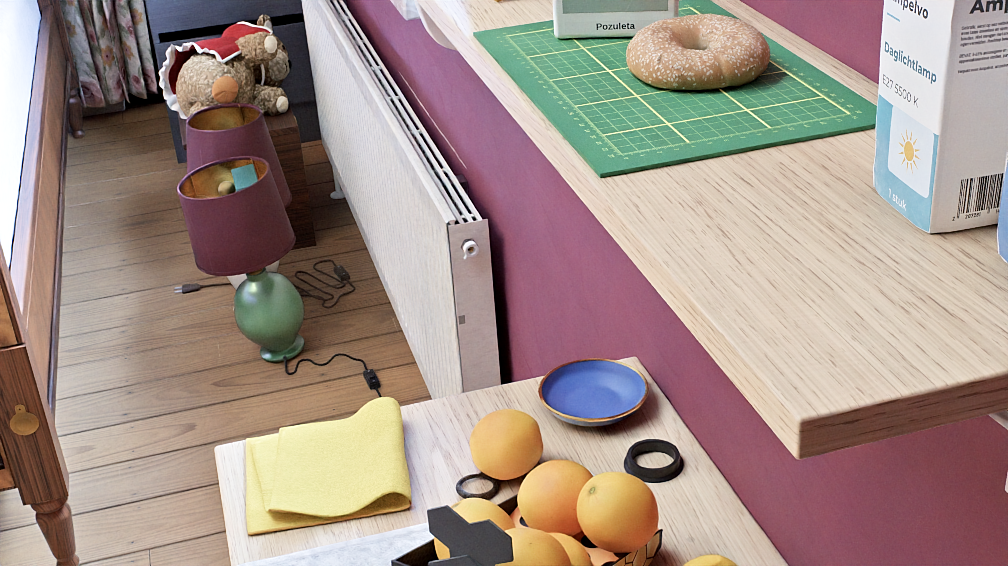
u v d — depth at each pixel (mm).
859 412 492
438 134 2237
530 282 1777
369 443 1234
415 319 2354
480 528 890
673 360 1255
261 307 2728
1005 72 574
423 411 1300
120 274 3248
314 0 2977
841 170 679
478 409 1297
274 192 2646
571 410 1277
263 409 2667
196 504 2402
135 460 2538
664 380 1294
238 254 2615
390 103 2358
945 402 503
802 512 1022
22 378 2050
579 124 752
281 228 2662
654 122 747
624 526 1002
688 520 1125
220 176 2741
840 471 941
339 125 2961
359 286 3108
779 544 1081
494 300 2040
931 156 591
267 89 3228
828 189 660
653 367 1320
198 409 2683
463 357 1967
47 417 2106
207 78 2968
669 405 1281
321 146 3907
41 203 2713
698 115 752
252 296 2732
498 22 945
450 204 1959
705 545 1095
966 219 607
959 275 574
